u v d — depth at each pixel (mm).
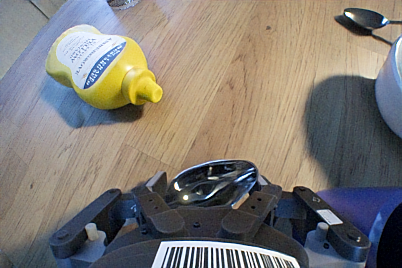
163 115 189
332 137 158
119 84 154
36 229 169
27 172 195
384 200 62
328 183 146
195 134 178
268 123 171
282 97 177
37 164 196
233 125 175
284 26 206
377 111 157
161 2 254
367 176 141
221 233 59
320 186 146
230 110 180
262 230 65
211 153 170
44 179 188
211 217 77
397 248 93
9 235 171
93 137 194
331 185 145
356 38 188
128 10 260
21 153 206
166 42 222
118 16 259
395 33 183
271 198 81
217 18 224
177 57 211
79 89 161
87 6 293
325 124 162
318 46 191
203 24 223
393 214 91
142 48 225
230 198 131
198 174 151
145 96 159
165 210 74
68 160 190
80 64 162
